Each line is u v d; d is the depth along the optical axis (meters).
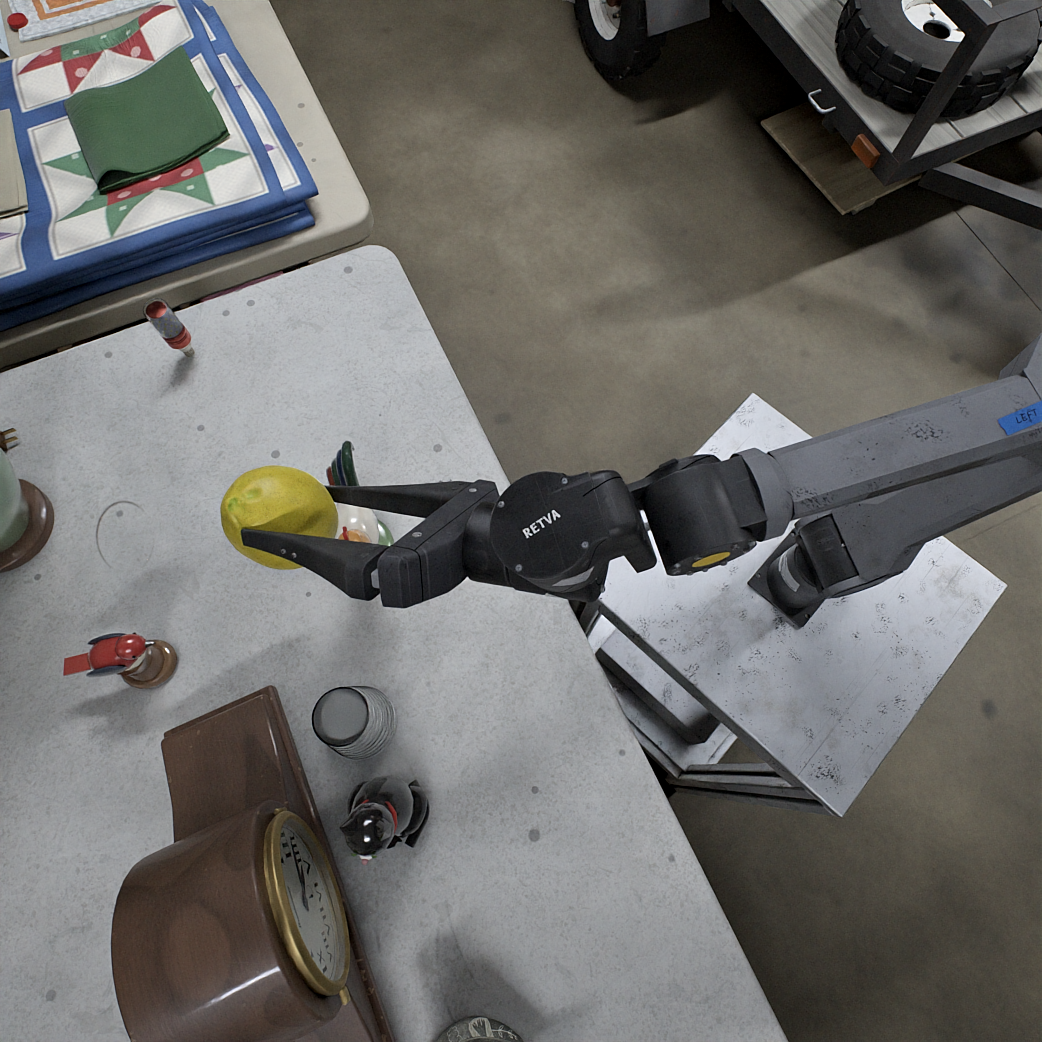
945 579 0.797
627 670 1.258
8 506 0.726
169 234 0.900
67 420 0.871
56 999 0.658
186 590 0.798
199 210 0.912
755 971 1.313
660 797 0.729
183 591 0.797
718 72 2.145
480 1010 0.661
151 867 0.541
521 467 1.669
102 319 0.944
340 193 1.005
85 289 0.925
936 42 1.438
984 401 0.391
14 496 0.736
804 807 0.783
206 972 0.483
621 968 0.674
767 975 1.311
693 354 1.788
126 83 1.017
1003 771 1.445
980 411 0.389
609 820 0.720
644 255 1.896
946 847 1.393
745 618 0.777
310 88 1.080
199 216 0.909
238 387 0.891
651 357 1.783
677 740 1.313
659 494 0.397
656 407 1.732
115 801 0.719
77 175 0.964
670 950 0.680
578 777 0.734
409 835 0.695
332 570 0.409
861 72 1.512
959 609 0.784
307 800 0.695
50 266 0.878
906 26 1.453
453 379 0.901
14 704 0.751
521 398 1.735
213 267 0.957
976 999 1.303
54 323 0.922
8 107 1.005
